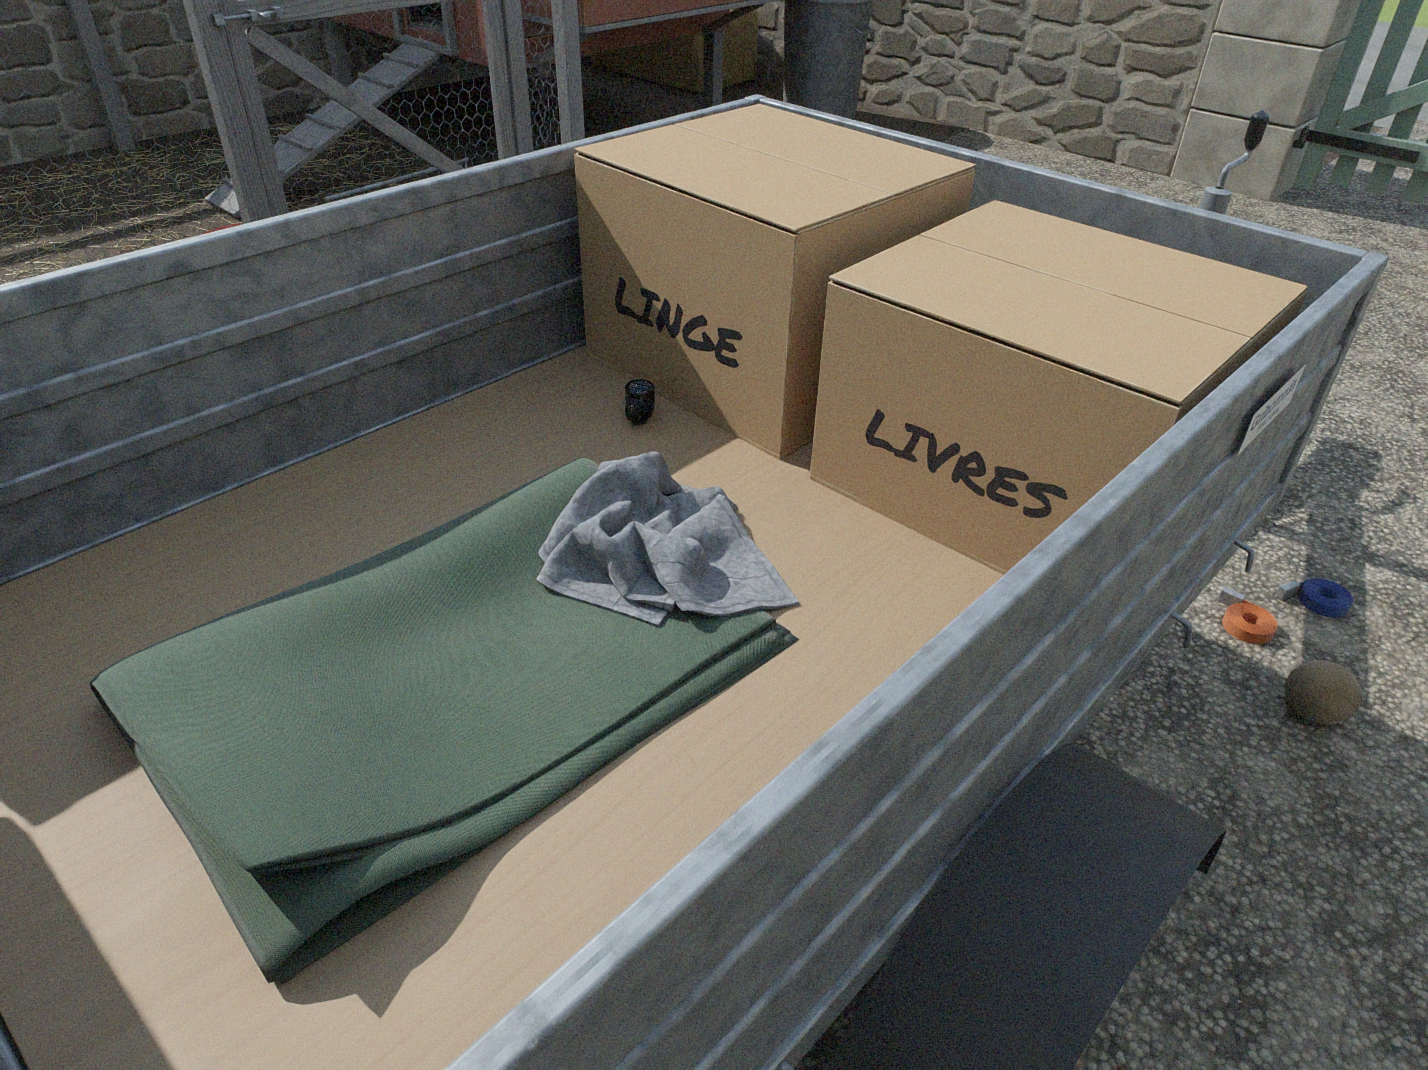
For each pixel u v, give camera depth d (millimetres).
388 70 3709
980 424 1165
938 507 1263
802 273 1281
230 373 1280
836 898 711
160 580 1191
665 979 543
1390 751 1644
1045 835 898
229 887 836
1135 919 837
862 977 834
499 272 1524
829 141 1537
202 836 873
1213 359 1066
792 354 1344
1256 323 1141
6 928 833
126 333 1167
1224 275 1253
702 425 1508
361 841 841
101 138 3985
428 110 4568
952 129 4545
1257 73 3702
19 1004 783
